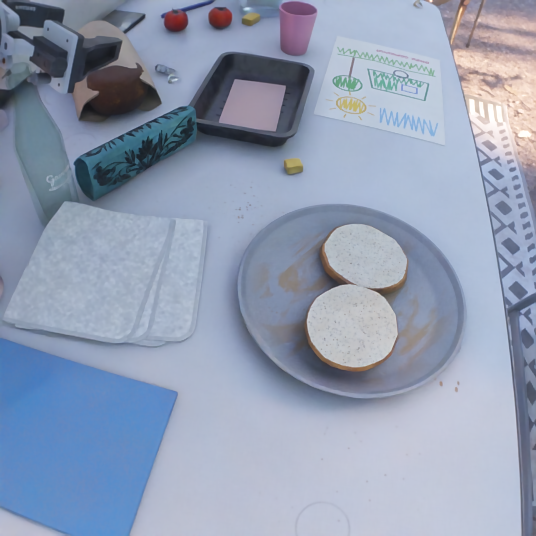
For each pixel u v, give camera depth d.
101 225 0.568
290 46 0.837
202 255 0.557
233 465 0.425
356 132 0.725
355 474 0.427
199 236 0.573
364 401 0.471
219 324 0.511
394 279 0.532
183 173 0.641
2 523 0.370
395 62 0.873
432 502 0.414
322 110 0.751
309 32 0.819
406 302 0.540
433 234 0.612
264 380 0.477
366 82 0.815
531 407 1.196
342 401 0.470
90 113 0.699
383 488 0.421
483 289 0.566
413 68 0.866
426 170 0.687
